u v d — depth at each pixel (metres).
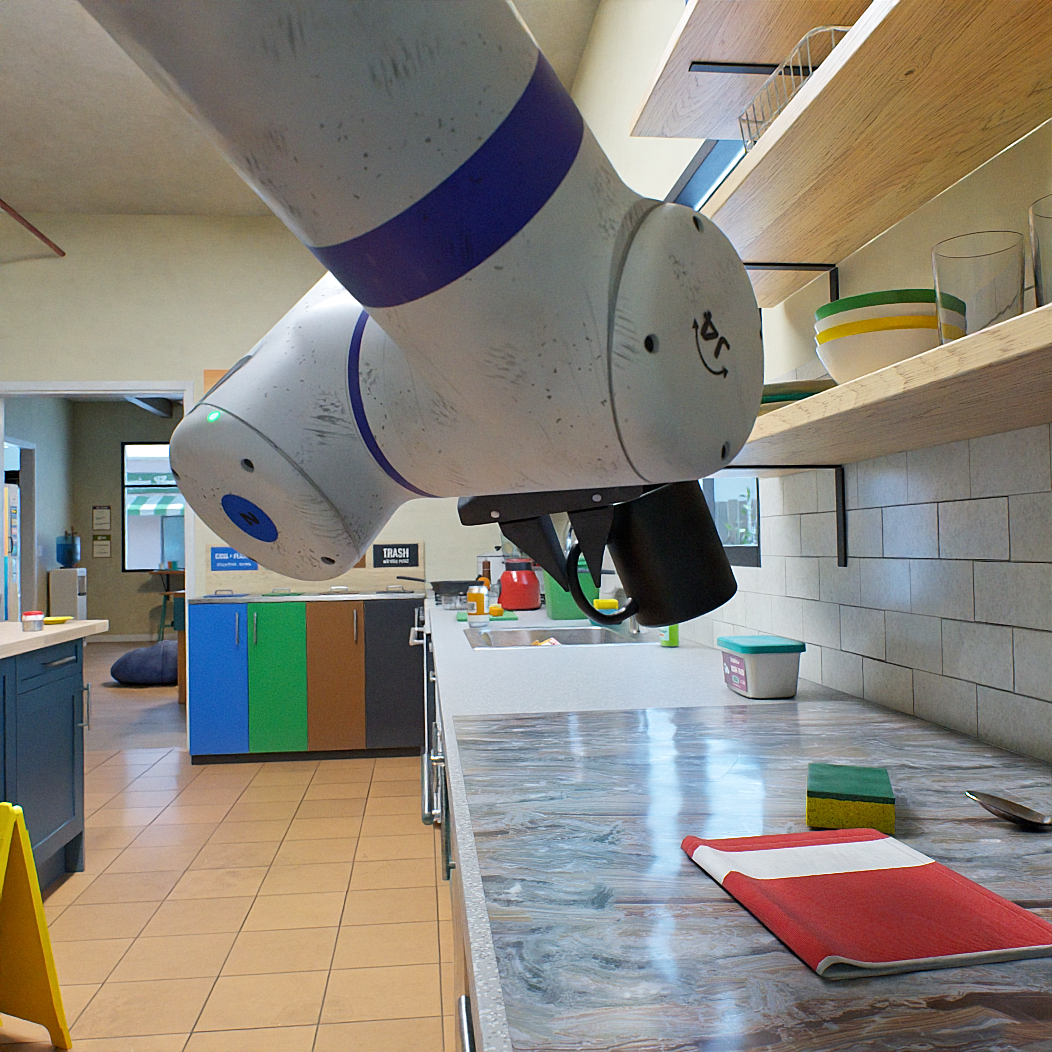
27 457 11.031
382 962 2.625
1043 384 0.742
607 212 0.302
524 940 0.577
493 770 1.019
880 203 1.234
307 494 0.389
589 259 0.298
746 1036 0.459
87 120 4.336
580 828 0.804
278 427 0.388
